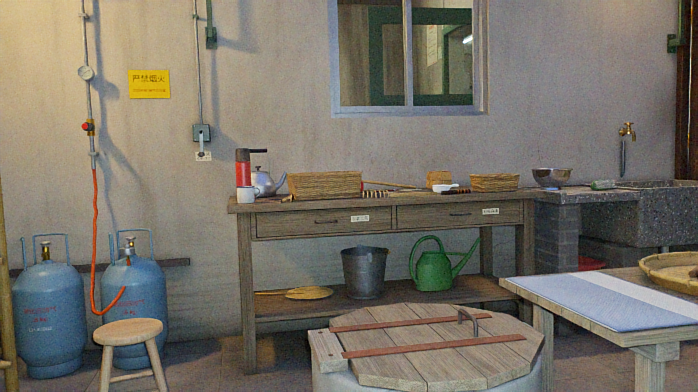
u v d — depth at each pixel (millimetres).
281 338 3060
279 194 3054
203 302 3074
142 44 2901
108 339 2013
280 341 3012
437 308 1569
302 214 2556
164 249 3008
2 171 2813
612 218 3169
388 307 1594
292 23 3051
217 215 3051
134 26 2886
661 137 3594
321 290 3011
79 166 2886
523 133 3390
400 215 2654
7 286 1959
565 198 2838
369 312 1556
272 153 3086
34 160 2839
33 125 2825
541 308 1641
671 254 1773
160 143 2959
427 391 1076
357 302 2771
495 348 1244
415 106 3319
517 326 1391
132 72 2899
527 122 3390
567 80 3422
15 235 2850
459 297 2807
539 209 3083
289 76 3071
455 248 3359
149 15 2897
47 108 2832
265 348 2910
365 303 2749
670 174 3630
